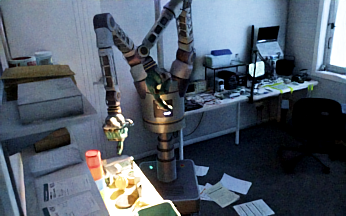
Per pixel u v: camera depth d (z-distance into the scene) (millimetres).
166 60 3391
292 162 3216
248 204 2740
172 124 2327
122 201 1659
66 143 1296
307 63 3895
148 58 1704
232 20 3649
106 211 884
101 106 3057
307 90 3830
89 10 2742
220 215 2618
